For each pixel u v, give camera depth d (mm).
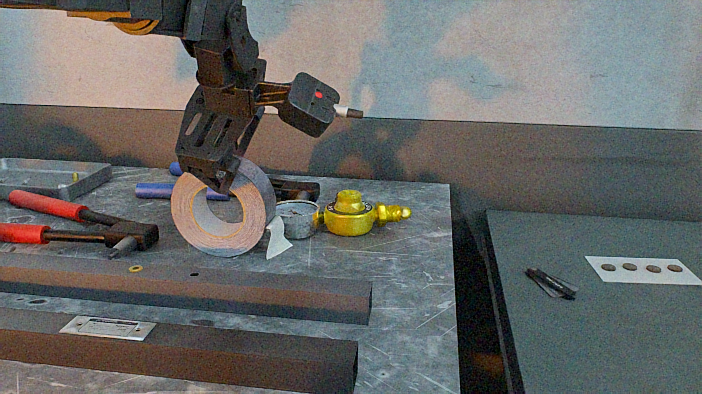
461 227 940
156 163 985
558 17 813
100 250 659
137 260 635
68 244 674
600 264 724
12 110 993
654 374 513
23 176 911
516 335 571
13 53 957
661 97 827
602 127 855
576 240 798
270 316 526
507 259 738
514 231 827
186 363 432
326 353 422
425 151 907
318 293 510
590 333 576
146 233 654
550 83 844
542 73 841
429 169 915
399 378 442
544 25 819
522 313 611
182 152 504
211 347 428
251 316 526
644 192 876
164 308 538
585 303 633
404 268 622
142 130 968
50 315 468
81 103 969
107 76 946
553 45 826
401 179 928
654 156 856
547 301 636
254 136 942
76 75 953
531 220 869
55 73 958
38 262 561
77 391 424
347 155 928
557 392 489
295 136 931
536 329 582
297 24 871
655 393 488
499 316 675
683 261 737
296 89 512
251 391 426
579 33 815
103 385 431
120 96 954
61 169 928
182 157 506
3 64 967
